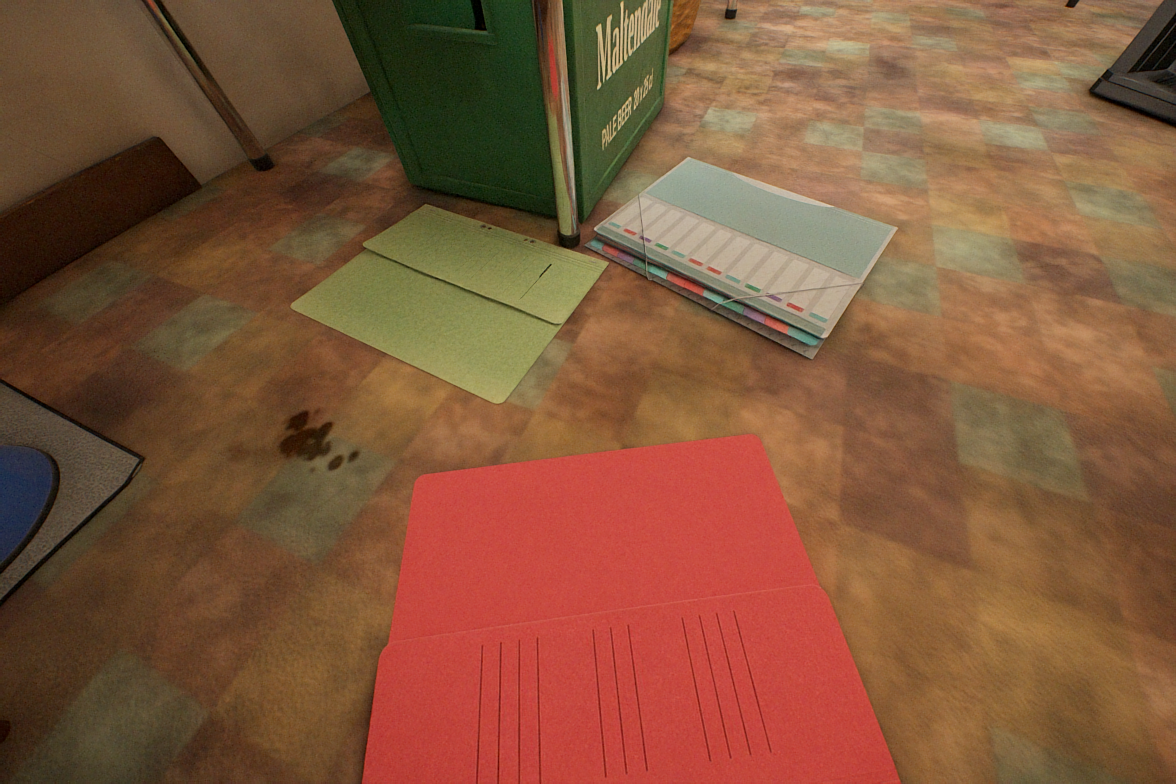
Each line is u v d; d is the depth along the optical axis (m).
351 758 0.239
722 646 0.262
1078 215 0.533
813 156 0.639
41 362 0.424
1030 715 0.244
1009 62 0.846
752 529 0.309
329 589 0.292
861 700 0.247
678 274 0.469
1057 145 0.641
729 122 0.717
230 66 0.617
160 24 0.497
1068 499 0.319
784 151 0.651
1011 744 0.237
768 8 1.112
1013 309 0.438
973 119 0.699
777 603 0.275
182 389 0.399
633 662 0.258
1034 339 0.413
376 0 0.422
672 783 0.228
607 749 0.236
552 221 0.553
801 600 0.276
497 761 0.234
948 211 0.545
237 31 0.612
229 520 0.323
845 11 1.079
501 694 0.250
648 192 0.562
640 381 0.393
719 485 0.329
